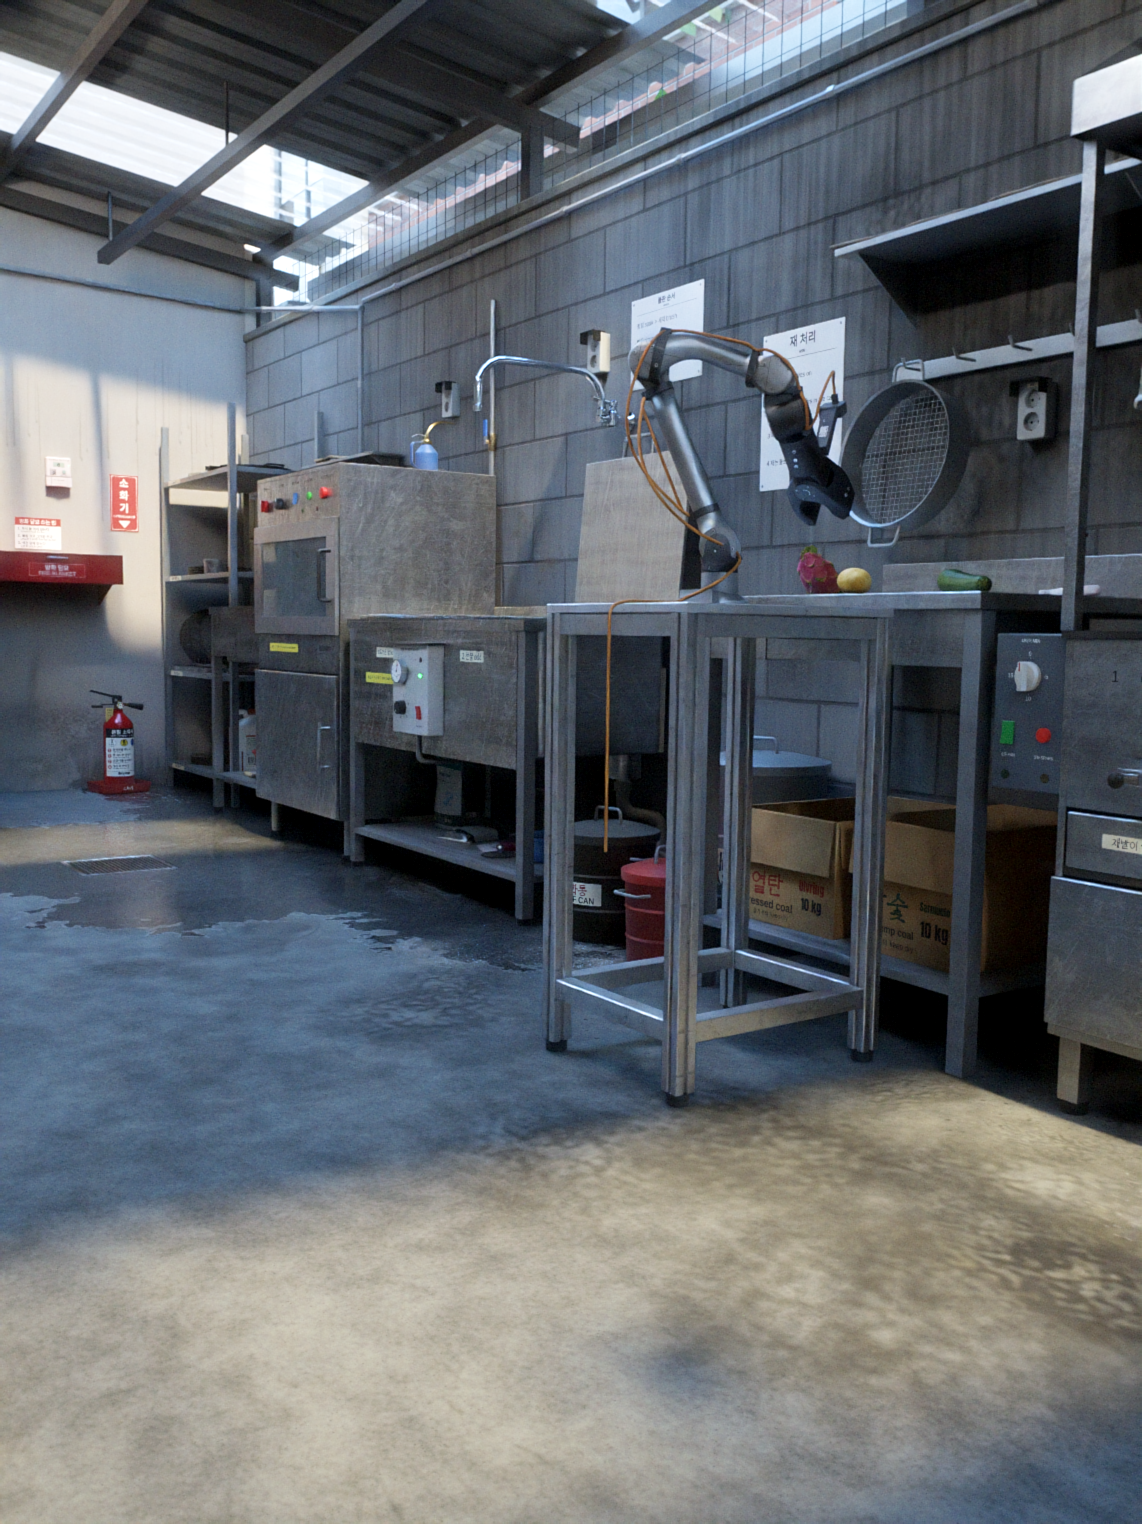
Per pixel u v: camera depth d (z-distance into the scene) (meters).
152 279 6.501
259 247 6.690
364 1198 1.885
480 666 3.747
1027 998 2.982
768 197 3.614
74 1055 2.491
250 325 6.791
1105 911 2.145
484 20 4.252
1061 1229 1.819
